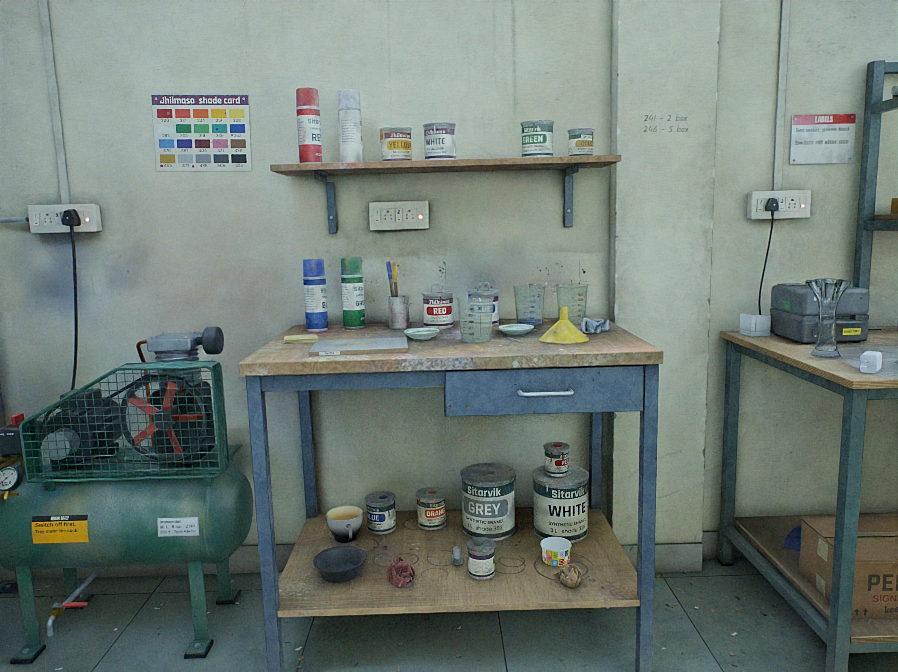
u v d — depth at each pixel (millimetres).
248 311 2193
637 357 1586
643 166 2053
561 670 1775
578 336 1734
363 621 2021
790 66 2088
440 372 1607
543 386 1604
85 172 2120
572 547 1986
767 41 2076
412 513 2253
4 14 2046
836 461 2290
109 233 2150
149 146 2110
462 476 2063
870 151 2074
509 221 2155
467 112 2101
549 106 2101
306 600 1743
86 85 2080
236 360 2218
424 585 1799
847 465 1556
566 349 1634
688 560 2245
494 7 2054
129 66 2072
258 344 2210
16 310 2186
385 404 2246
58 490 1862
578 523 2014
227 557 1938
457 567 1889
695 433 2187
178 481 1875
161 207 2139
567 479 2020
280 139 2110
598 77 2088
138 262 2166
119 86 2081
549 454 2038
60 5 2043
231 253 2164
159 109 2090
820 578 1809
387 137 1977
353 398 2242
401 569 1839
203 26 2056
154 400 1854
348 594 1766
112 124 2098
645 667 1728
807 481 2300
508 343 1738
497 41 2069
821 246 2176
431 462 2278
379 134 2110
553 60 2079
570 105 2101
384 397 2242
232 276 2175
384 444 2267
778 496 2308
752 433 2272
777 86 2094
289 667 1818
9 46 2060
